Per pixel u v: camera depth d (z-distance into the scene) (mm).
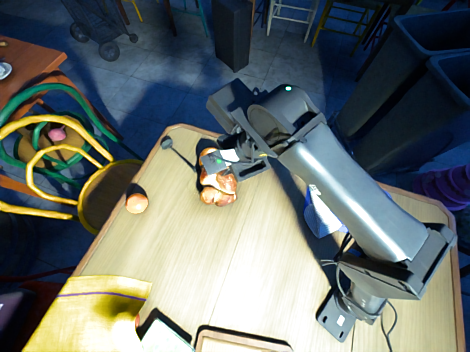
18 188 1060
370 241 231
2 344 709
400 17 936
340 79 1970
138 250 617
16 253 1148
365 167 1329
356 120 1331
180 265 600
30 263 1253
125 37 2243
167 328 517
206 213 665
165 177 720
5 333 713
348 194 224
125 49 2157
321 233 614
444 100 801
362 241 244
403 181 1518
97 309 545
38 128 843
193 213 665
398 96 1091
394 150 1087
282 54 2124
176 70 2021
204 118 1767
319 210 646
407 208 673
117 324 492
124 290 564
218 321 543
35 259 1290
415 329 536
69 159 1080
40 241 1336
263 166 423
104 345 515
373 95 1149
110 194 998
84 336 528
